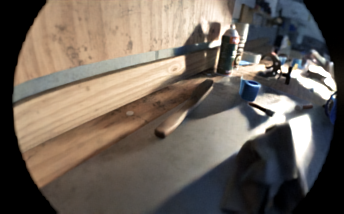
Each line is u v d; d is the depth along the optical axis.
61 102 0.238
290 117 0.345
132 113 0.328
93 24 0.235
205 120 0.319
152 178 0.198
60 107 0.240
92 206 0.157
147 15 0.311
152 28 0.336
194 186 0.191
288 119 0.337
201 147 0.253
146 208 0.163
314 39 2.776
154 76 0.399
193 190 0.186
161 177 0.201
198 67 0.571
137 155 0.231
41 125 0.222
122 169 0.207
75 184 0.178
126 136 0.268
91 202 0.161
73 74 0.261
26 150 0.208
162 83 0.437
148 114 0.330
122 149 0.239
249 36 1.061
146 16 0.310
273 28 1.902
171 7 0.353
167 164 0.220
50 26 0.185
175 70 0.462
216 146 0.256
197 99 0.367
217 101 0.395
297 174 0.161
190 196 0.179
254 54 0.834
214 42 0.652
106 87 0.299
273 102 0.408
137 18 0.295
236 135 0.283
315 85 0.539
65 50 0.217
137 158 0.226
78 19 0.213
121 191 0.178
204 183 0.196
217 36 0.605
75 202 0.157
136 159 0.224
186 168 0.215
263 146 0.178
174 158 0.230
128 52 0.313
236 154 0.242
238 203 0.160
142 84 0.376
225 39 0.510
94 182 0.185
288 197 0.154
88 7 0.216
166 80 0.447
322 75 0.628
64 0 0.183
